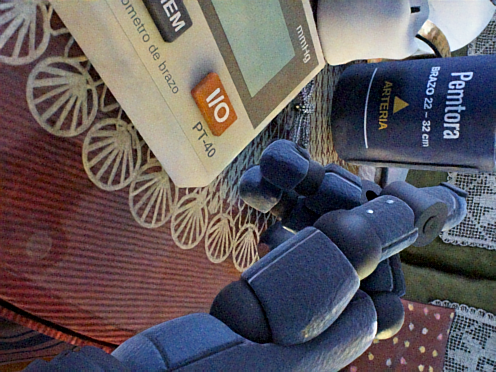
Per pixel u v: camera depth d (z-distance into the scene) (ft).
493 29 5.343
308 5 0.775
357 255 0.422
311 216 0.578
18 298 0.618
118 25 0.558
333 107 1.329
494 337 4.702
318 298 0.402
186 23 0.604
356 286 0.428
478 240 4.930
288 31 0.760
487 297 4.815
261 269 0.420
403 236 0.454
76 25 0.563
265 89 0.767
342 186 0.534
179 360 0.364
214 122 0.692
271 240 0.952
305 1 0.767
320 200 0.540
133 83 0.610
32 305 0.636
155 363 0.364
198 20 0.632
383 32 1.088
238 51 0.698
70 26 0.567
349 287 0.419
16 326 2.157
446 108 1.142
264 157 0.534
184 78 0.646
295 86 0.817
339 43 1.177
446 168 1.245
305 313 0.398
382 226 0.444
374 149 1.307
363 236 0.426
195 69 0.655
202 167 0.725
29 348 1.979
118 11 0.551
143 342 0.389
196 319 0.399
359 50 1.176
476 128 1.112
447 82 1.153
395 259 0.508
